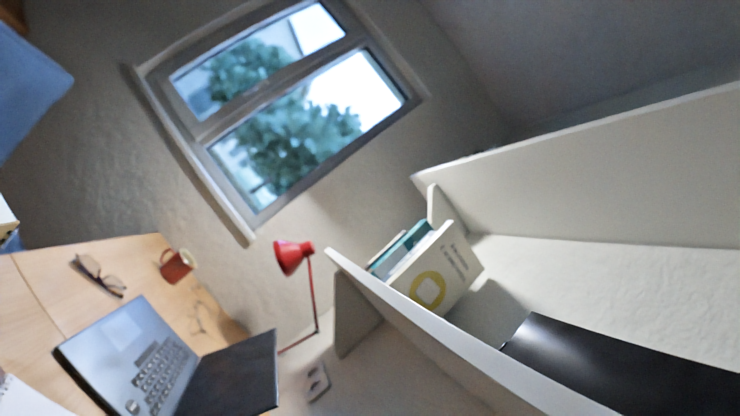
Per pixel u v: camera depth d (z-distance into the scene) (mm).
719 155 190
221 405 359
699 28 444
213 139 1065
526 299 487
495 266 646
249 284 1010
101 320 363
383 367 594
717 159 194
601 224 425
